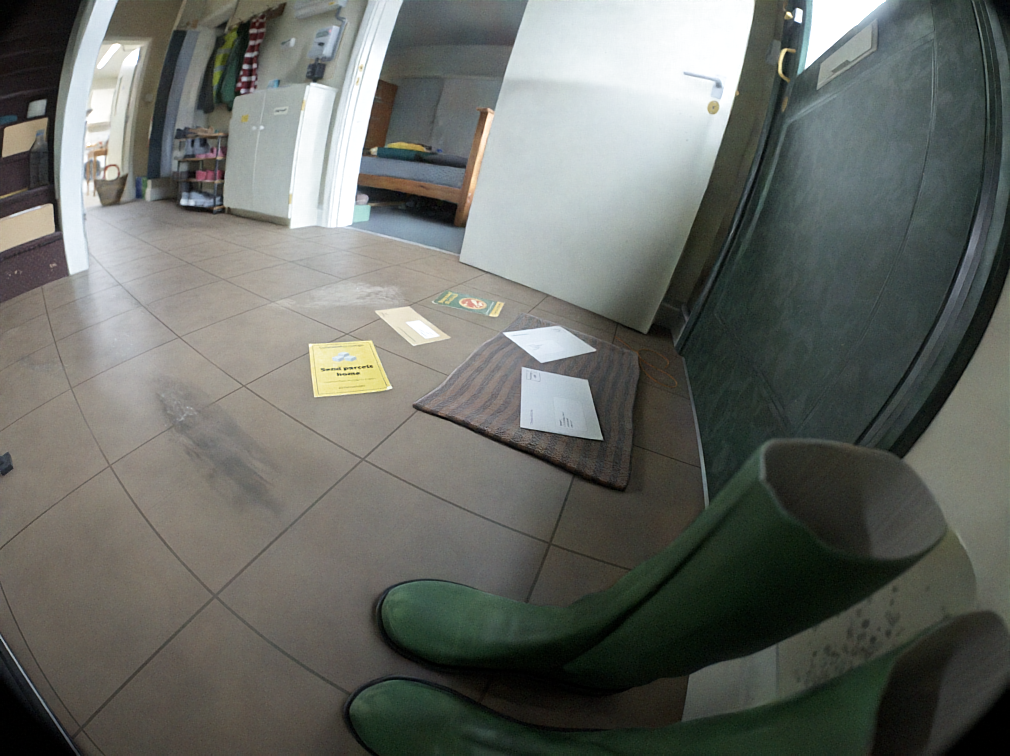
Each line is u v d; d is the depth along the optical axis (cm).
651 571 16.2
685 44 78.0
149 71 155.3
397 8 123.9
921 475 15.1
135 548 23.1
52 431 27.2
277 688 17.8
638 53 87.7
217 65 137.4
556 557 41.5
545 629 23.6
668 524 49.5
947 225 15.8
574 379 84.1
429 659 24.5
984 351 11.2
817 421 33.8
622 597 17.7
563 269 135.1
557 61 102.8
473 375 76.2
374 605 30.4
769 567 9.8
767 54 71.2
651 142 100.4
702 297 109.5
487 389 72.9
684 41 77.6
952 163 13.2
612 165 110.6
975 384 11.8
